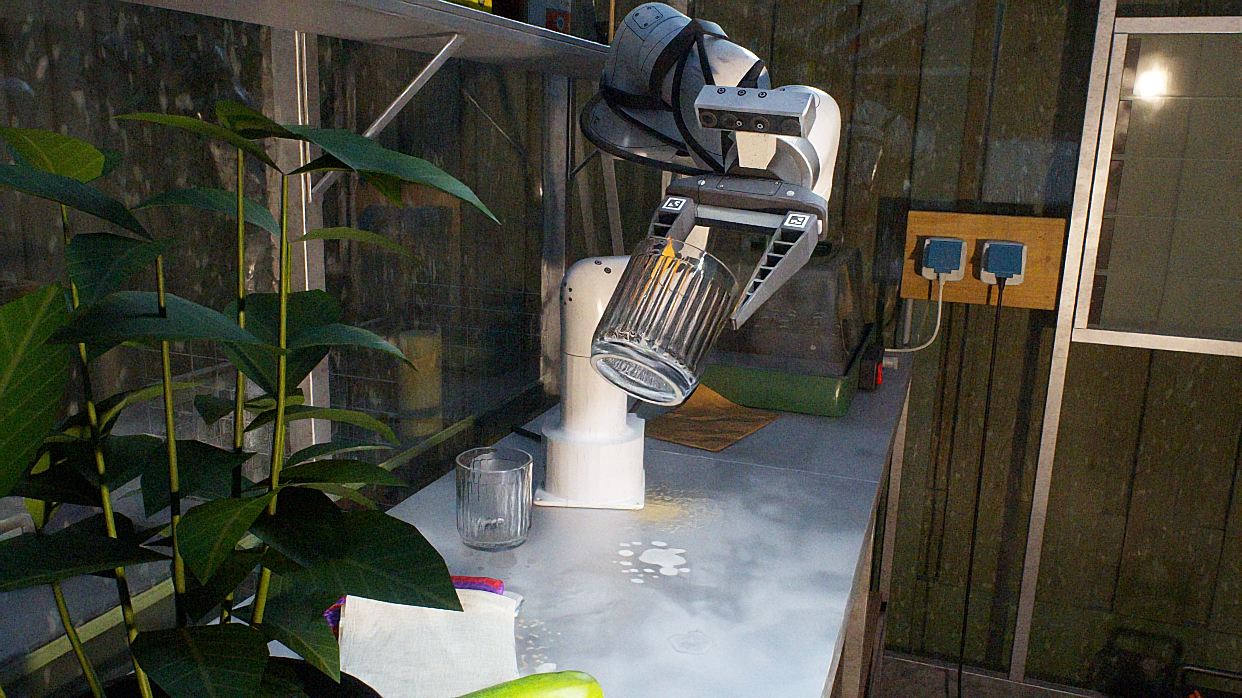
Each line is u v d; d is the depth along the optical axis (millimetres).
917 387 2194
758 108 716
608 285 1074
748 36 2192
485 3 1001
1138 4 1920
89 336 257
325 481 358
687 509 1109
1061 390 1935
